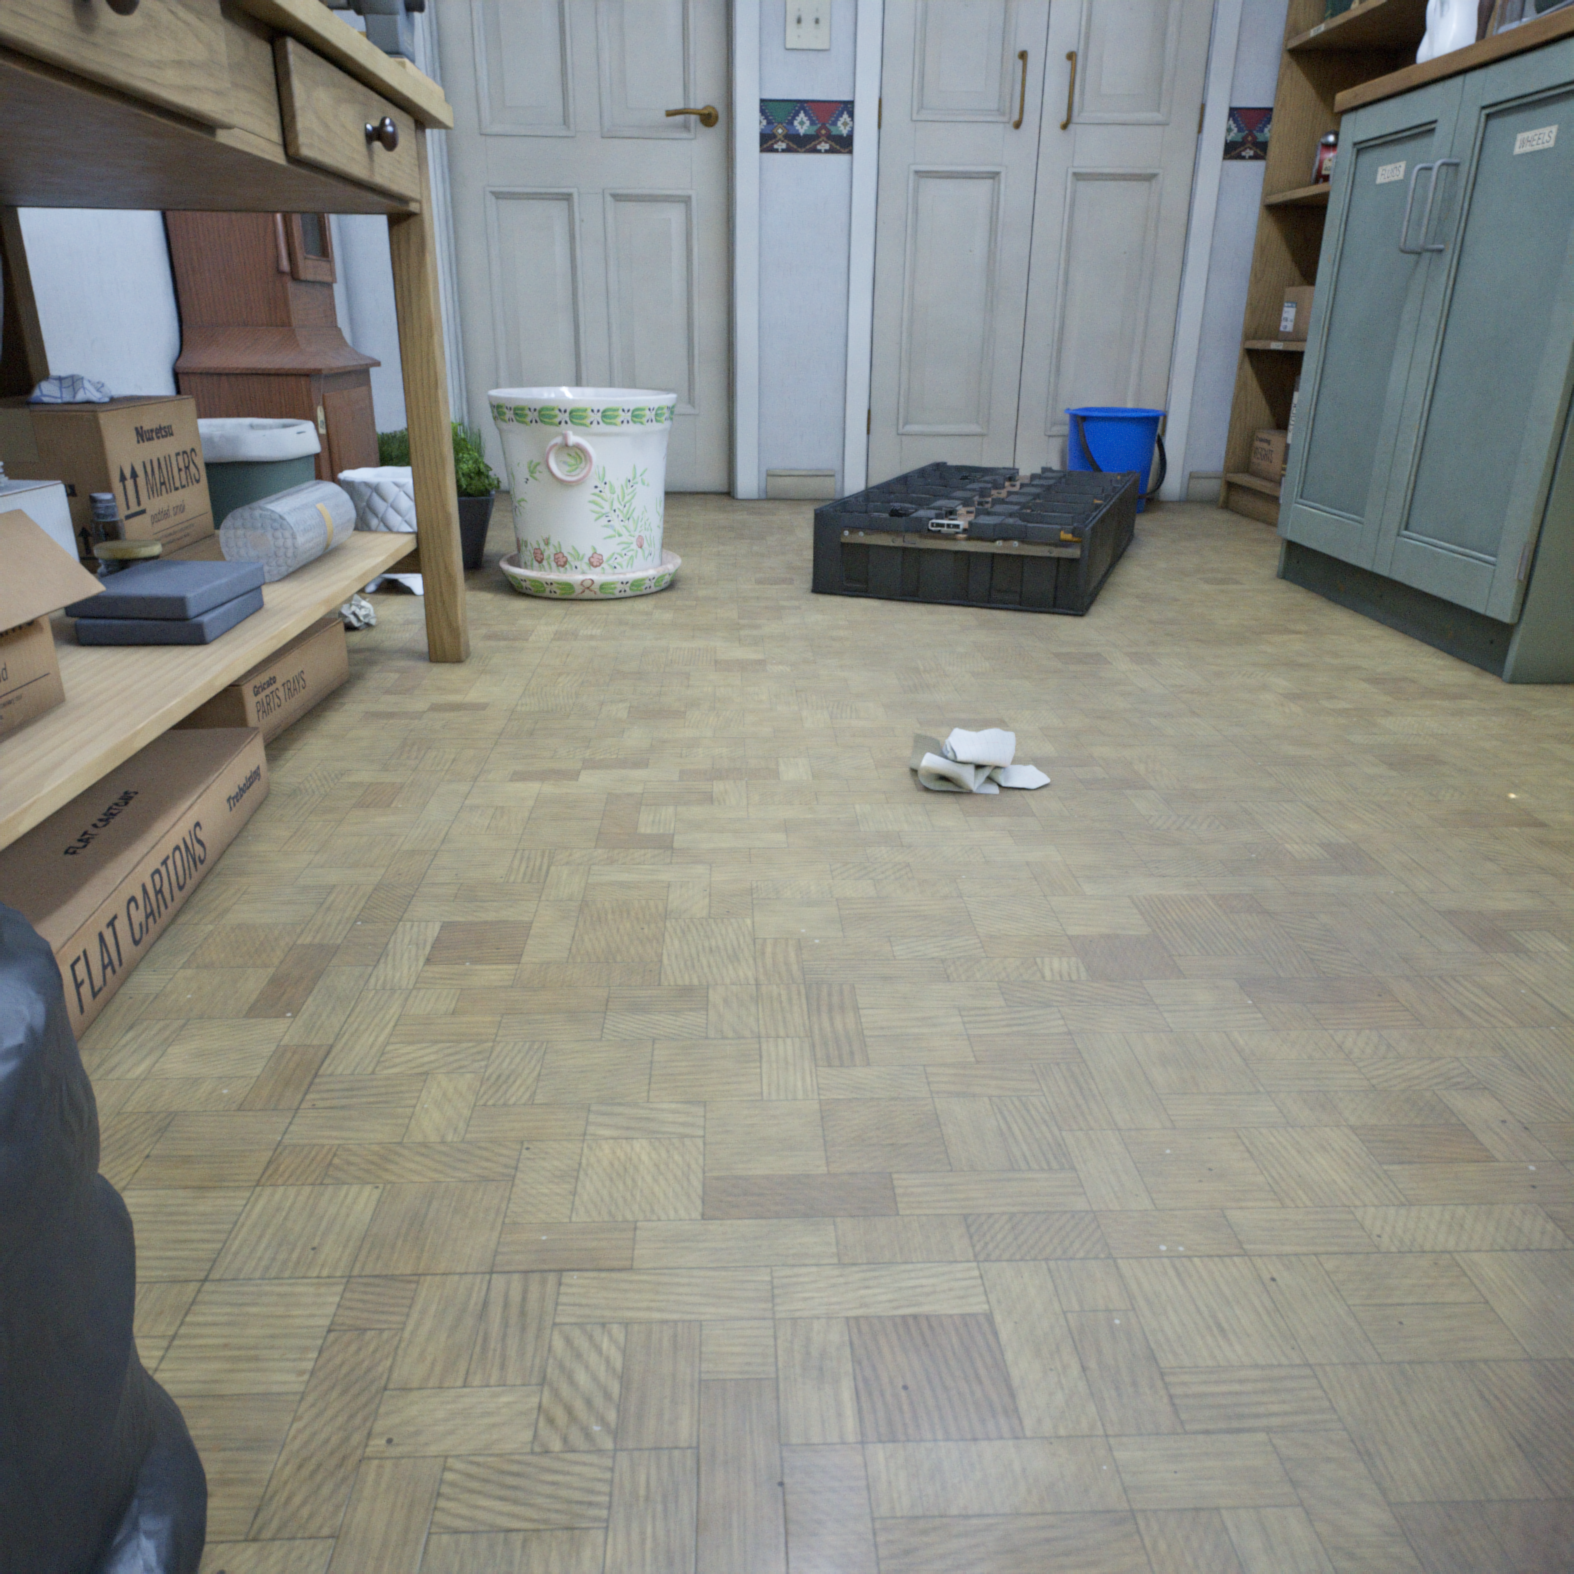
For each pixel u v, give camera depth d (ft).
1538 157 5.601
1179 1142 2.542
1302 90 10.187
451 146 10.844
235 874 3.712
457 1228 2.279
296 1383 1.946
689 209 11.115
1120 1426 1.887
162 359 7.316
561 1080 2.724
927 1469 1.812
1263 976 3.196
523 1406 1.909
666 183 11.024
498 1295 2.124
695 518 10.527
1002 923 3.461
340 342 8.349
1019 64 10.518
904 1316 2.089
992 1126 2.585
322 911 3.487
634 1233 2.271
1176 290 11.225
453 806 4.248
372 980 3.127
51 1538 1.201
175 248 7.358
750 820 4.157
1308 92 10.194
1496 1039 2.926
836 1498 1.766
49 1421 1.205
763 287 11.055
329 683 5.466
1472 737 5.087
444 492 5.733
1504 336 5.842
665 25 10.598
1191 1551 1.697
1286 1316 2.100
